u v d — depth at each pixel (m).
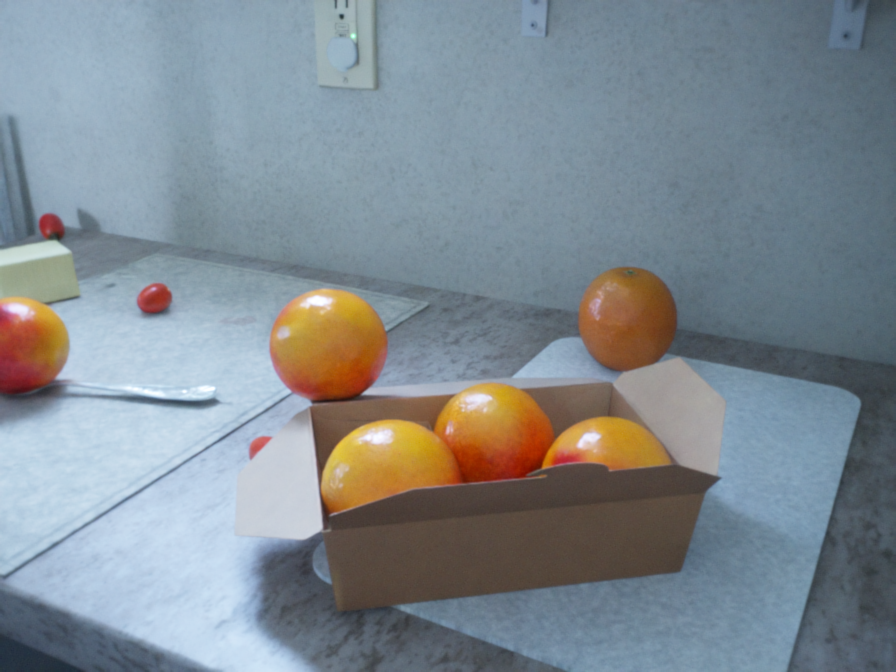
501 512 0.460
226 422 0.671
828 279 0.781
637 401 0.575
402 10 0.874
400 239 0.961
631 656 0.444
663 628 0.463
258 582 0.501
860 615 0.478
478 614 0.472
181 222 1.091
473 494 0.420
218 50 0.984
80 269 1.013
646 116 0.804
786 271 0.795
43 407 0.692
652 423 0.550
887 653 0.452
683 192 0.812
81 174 1.139
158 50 1.021
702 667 0.437
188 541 0.536
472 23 0.847
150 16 1.010
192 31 0.991
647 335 0.716
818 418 0.680
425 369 0.767
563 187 0.861
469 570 0.476
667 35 0.774
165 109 1.044
